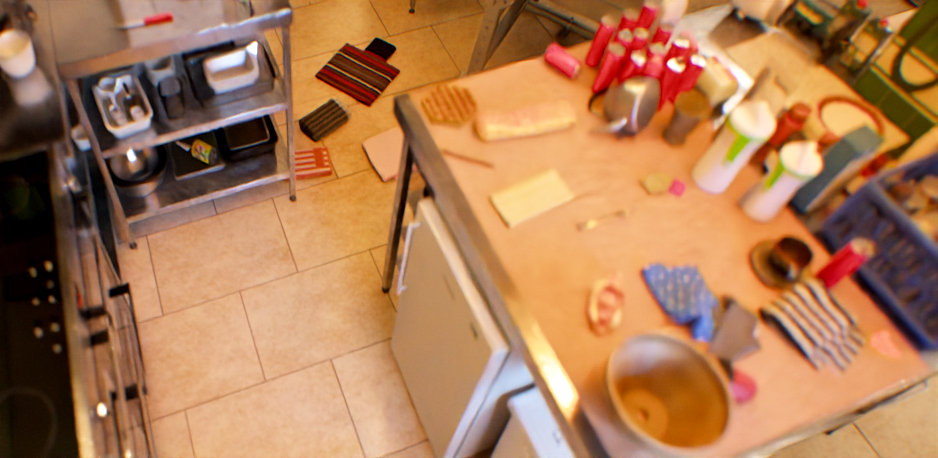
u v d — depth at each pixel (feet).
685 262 5.047
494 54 11.107
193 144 8.822
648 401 4.413
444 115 5.863
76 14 6.830
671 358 4.306
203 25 6.698
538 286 4.953
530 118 5.729
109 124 7.570
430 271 5.947
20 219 5.320
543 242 5.170
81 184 7.296
